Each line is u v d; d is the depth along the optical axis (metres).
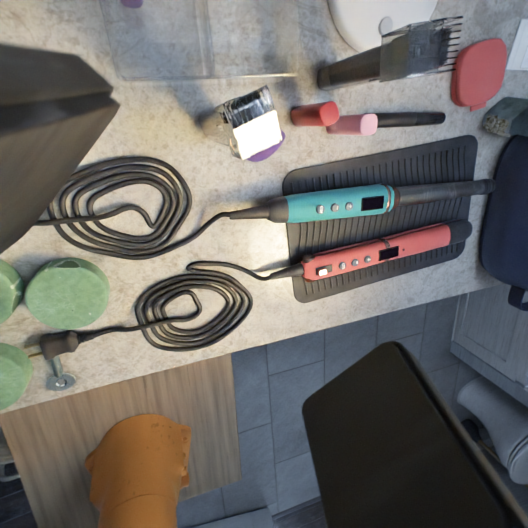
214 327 0.452
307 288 0.480
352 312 0.526
